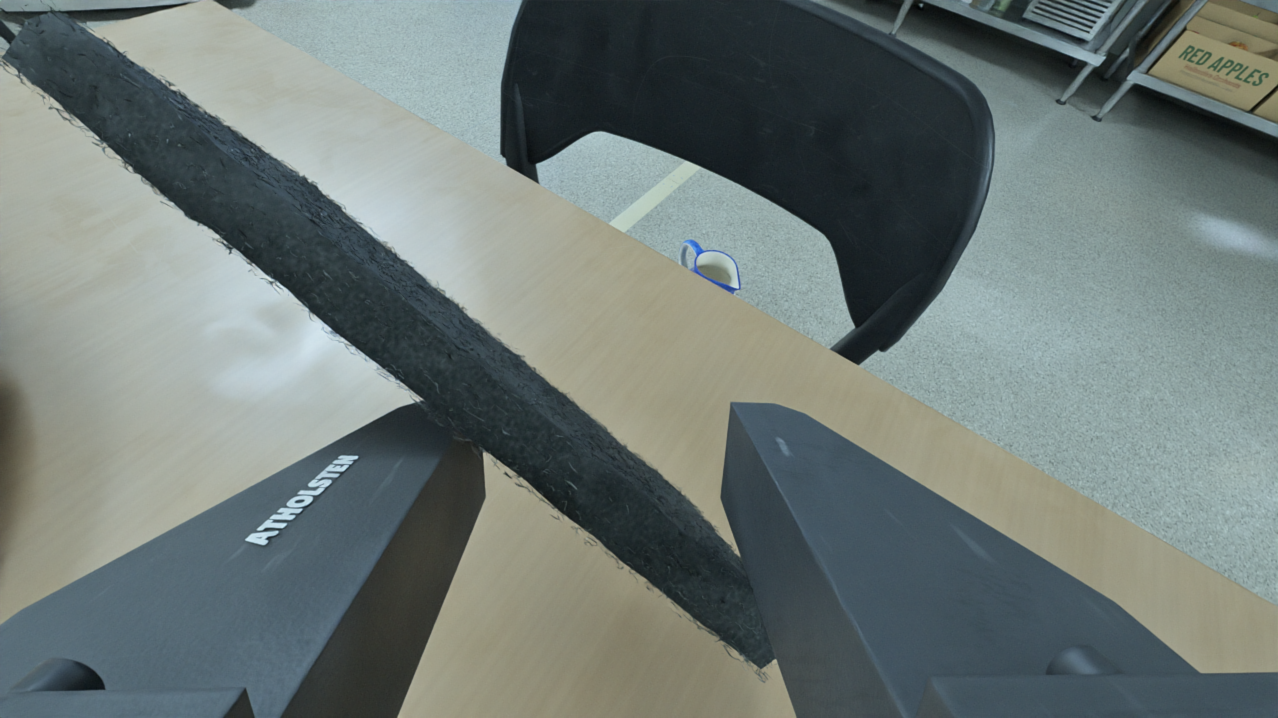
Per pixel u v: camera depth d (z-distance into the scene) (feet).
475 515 0.349
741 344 0.886
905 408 0.850
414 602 0.238
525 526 0.659
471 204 1.008
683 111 1.683
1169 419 4.141
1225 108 6.566
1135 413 4.131
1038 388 4.154
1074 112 7.485
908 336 4.310
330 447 0.281
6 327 0.727
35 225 0.841
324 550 0.203
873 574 0.203
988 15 7.406
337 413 0.716
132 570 0.189
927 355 4.209
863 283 1.600
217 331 0.768
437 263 0.905
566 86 1.748
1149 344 4.654
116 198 0.899
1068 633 0.179
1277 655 0.683
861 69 1.356
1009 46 8.757
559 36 1.642
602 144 5.395
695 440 0.764
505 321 0.849
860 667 0.173
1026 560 0.215
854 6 8.899
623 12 1.557
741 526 0.327
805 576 0.222
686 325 0.895
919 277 1.452
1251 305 5.227
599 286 0.923
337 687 0.169
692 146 1.740
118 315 0.762
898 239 1.468
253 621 0.169
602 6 1.561
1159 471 3.817
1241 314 5.112
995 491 0.778
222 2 6.168
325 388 0.736
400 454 0.276
